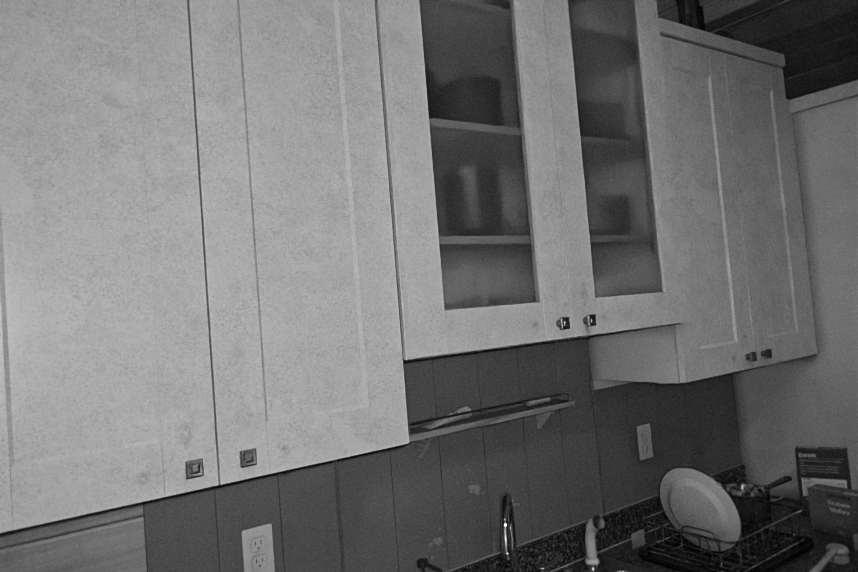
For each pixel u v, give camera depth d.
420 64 1.429
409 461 1.766
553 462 2.062
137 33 1.130
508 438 1.967
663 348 1.969
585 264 1.672
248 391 1.187
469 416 1.837
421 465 1.787
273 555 1.531
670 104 1.987
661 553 2.061
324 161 1.320
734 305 2.091
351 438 1.295
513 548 1.814
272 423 1.207
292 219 1.270
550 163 1.631
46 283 1.028
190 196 1.158
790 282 2.311
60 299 1.037
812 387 2.420
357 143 1.358
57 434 1.020
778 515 2.324
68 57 1.072
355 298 1.334
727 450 2.593
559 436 2.086
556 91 1.665
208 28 1.201
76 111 1.073
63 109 1.062
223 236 1.185
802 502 2.306
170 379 1.113
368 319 1.338
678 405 2.441
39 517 0.991
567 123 1.678
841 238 2.323
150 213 1.117
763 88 2.311
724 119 2.148
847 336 2.319
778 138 2.336
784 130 2.365
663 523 2.316
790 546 1.971
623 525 2.199
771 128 2.328
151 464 1.086
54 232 1.040
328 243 1.310
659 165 1.881
